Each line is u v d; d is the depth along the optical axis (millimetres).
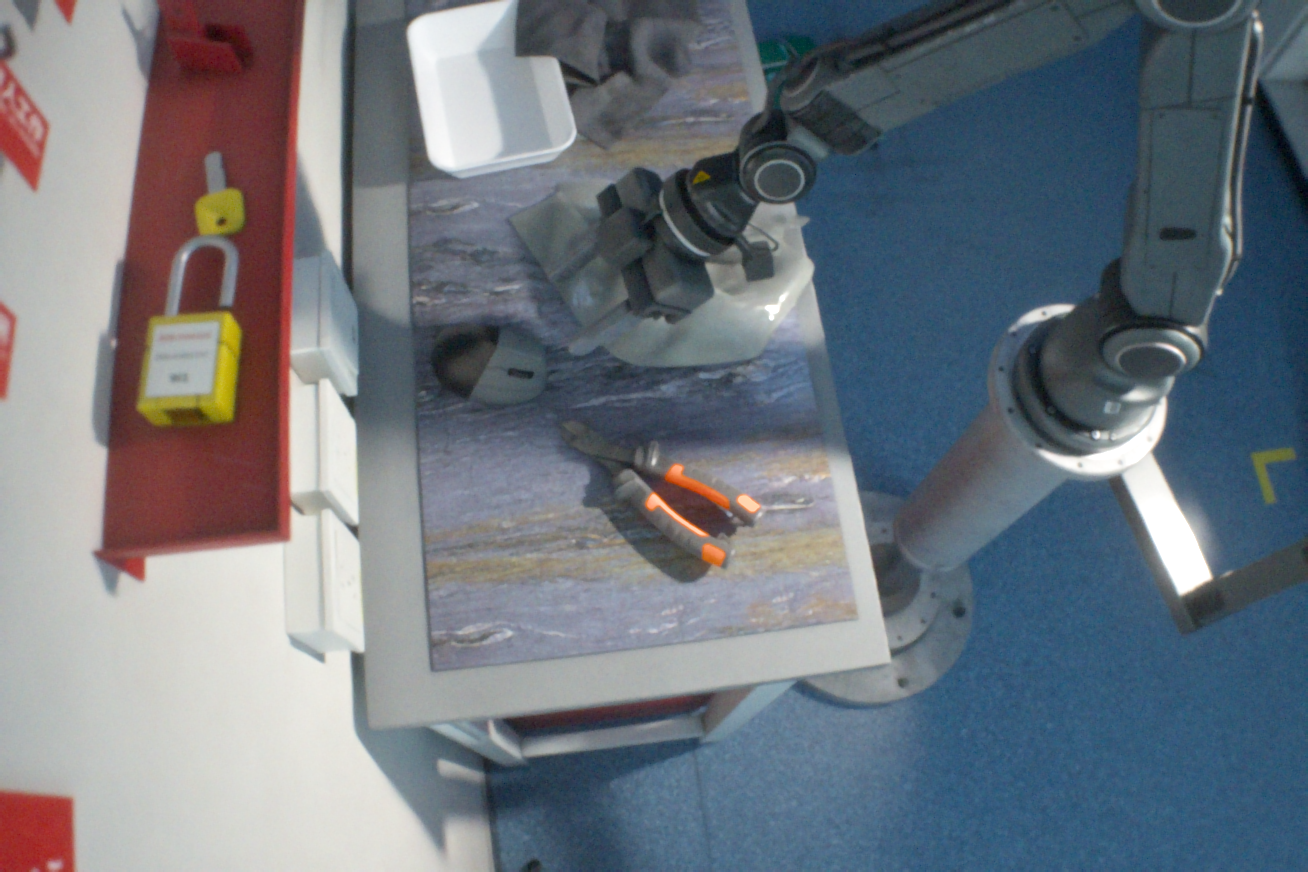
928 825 1636
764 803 1640
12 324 312
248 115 482
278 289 447
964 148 2142
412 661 817
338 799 722
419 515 861
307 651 699
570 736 1537
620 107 1022
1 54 288
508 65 1035
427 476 872
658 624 835
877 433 1888
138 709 414
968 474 1082
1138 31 2315
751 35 1072
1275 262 2086
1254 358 1992
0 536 321
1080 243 2069
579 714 1521
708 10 1080
